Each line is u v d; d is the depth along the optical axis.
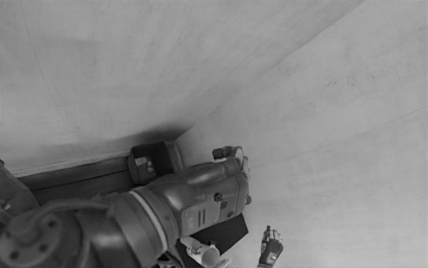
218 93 0.694
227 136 0.851
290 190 0.595
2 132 0.273
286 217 0.615
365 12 0.281
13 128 0.293
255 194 0.747
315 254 0.497
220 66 0.483
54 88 0.273
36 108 0.291
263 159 0.690
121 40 0.256
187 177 0.127
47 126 0.388
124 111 0.538
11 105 0.226
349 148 0.406
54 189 0.776
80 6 0.154
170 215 0.102
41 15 0.128
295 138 0.561
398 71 0.255
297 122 0.547
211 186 0.133
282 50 0.485
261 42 0.413
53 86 0.266
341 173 0.430
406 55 0.226
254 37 0.383
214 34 0.334
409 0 0.166
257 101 0.674
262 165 0.698
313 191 0.516
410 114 0.246
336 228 0.437
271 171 0.663
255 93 0.676
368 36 0.299
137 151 1.047
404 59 0.233
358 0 0.269
